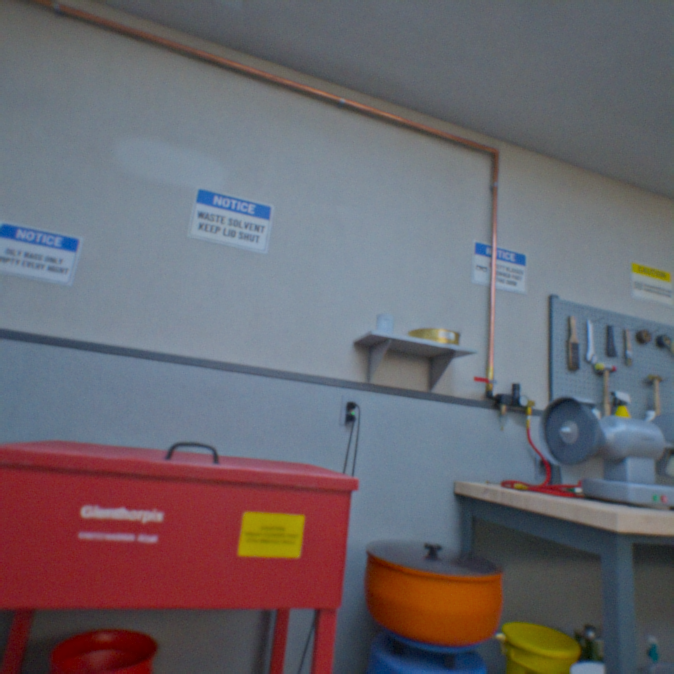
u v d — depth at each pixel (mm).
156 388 1552
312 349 1750
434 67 1869
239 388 1638
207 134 1783
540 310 2131
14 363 1437
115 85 1706
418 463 1797
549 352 2086
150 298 1601
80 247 1559
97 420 1479
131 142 1684
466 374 1941
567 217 2297
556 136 2184
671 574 2078
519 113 2065
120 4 1739
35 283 1498
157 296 1610
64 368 1478
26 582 885
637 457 1437
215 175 1760
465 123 2163
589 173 2406
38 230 1528
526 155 2290
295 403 1690
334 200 1902
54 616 1348
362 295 1859
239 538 1018
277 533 1045
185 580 970
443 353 1814
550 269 2197
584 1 1542
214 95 1823
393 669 1219
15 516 900
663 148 2187
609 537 1173
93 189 1611
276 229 1797
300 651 1537
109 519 948
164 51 1792
